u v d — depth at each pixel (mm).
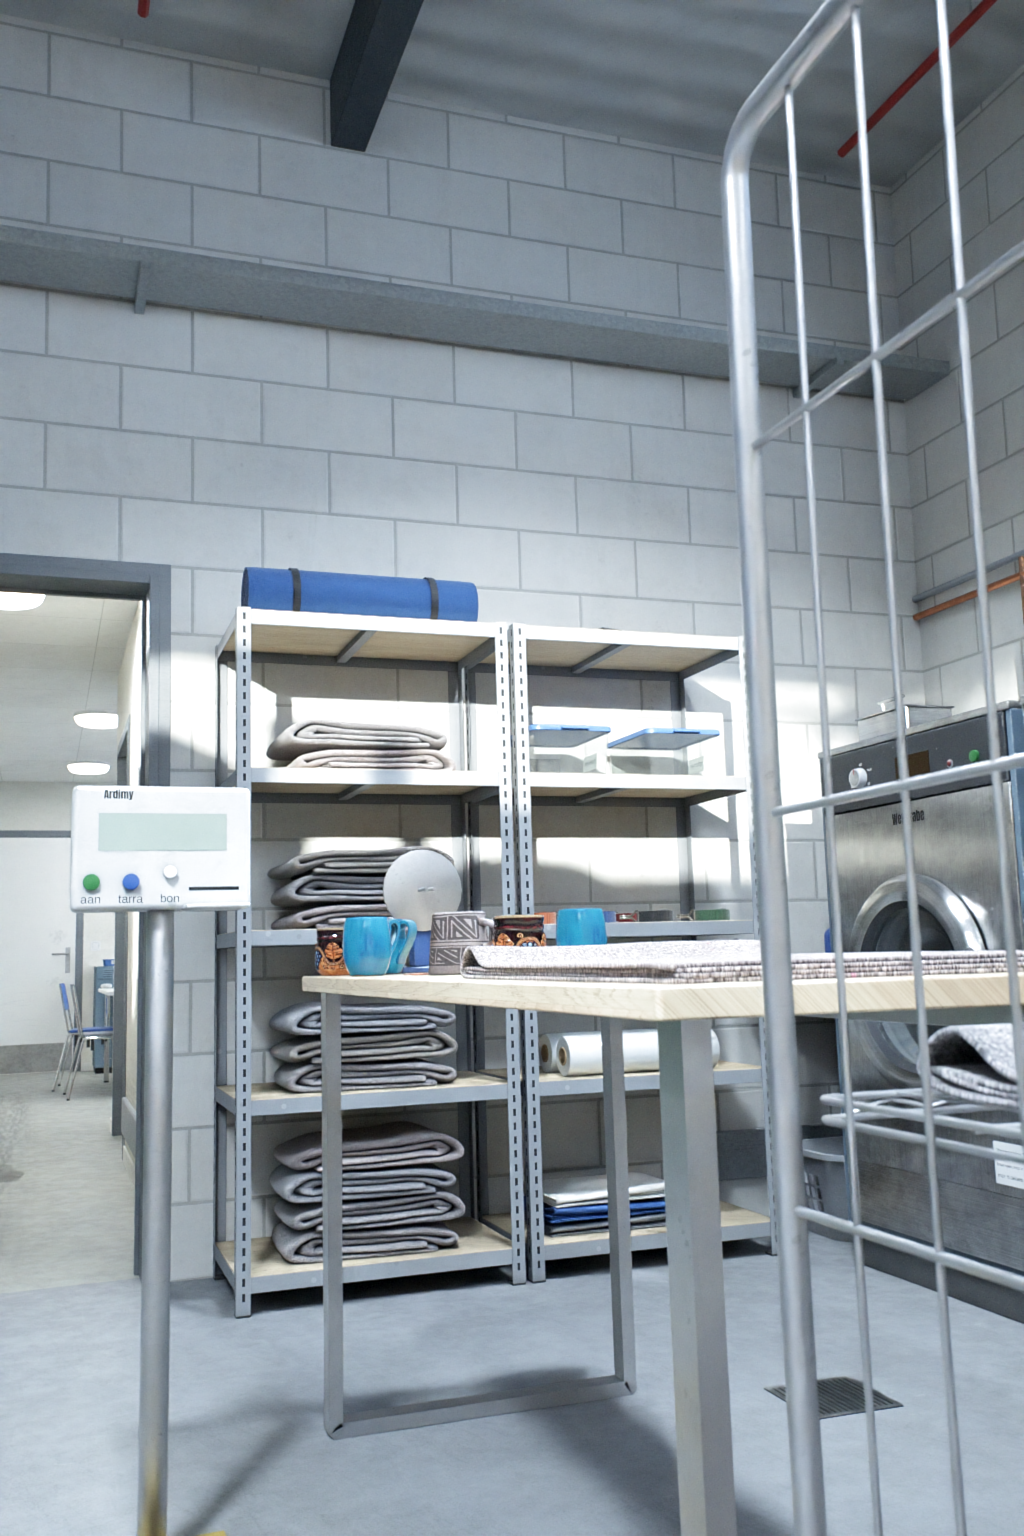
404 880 2769
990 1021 1731
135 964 5940
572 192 4859
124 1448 2579
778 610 4904
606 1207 3911
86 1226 4778
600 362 4800
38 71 4269
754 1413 2662
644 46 4476
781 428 1042
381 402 4499
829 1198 4185
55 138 4257
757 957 1698
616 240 4892
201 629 4191
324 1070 2689
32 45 4275
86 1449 2582
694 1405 1162
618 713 4630
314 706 4276
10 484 4062
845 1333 3190
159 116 4381
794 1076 1017
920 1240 3611
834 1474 2350
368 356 4506
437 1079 3814
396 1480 2375
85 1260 4227
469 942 2260
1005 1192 3270
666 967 1265
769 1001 1026
